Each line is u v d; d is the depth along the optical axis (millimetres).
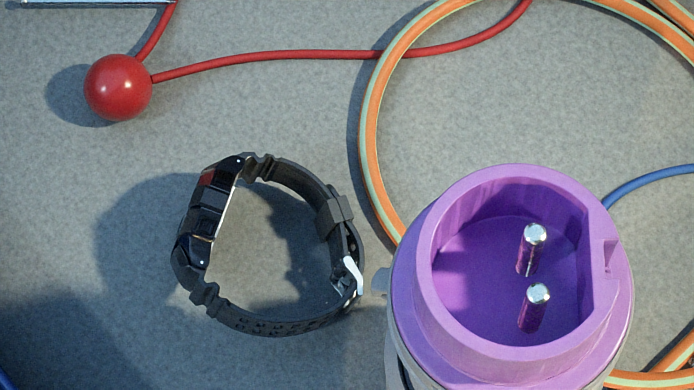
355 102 600
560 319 439
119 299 581
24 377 574
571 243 444
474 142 595
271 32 608
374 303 579
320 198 573
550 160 592
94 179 594
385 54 596
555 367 419
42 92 603
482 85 601
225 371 573
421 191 590
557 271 442
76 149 597
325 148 595
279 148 596
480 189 422
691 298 577
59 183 593
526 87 600
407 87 601
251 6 611
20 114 601
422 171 592
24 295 582
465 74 602
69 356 576
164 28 605
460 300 440
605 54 603
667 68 601
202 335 577
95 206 591
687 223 585
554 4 609
